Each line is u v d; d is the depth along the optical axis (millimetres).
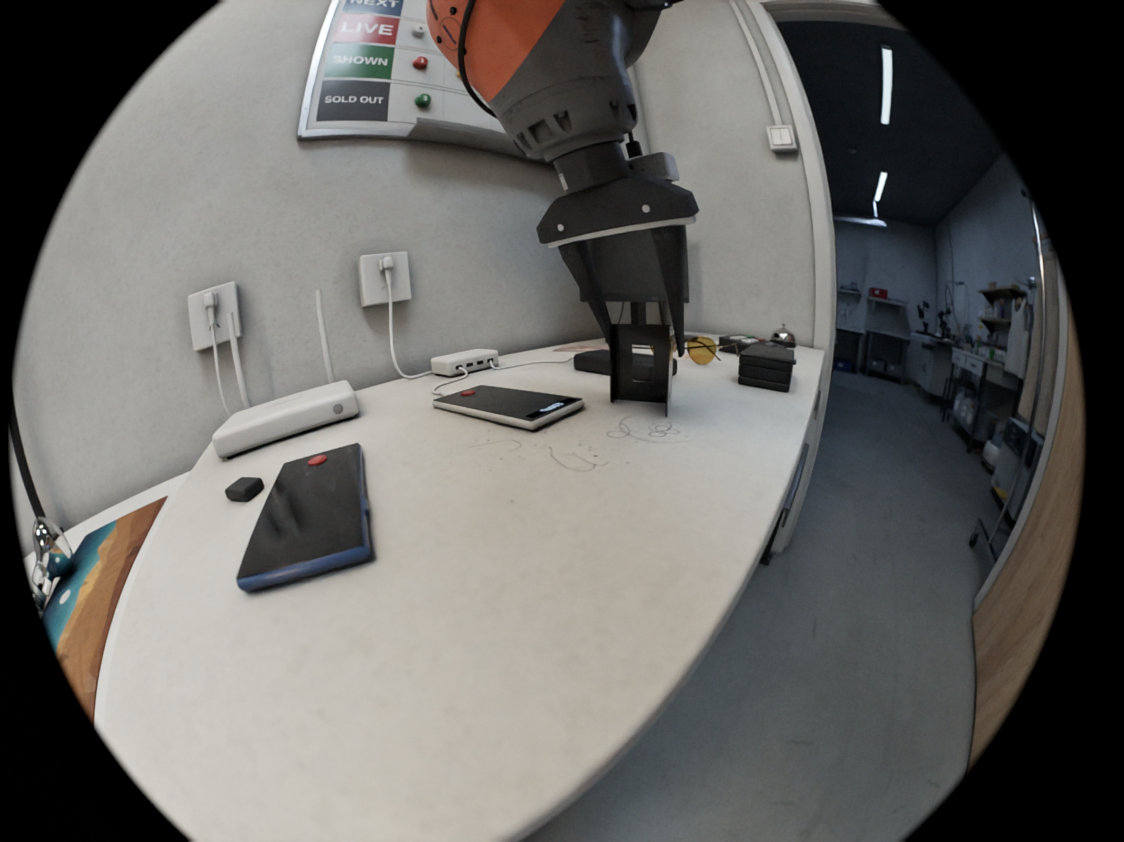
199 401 322
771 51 372
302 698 63
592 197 206
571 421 286
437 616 105
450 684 79
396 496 185
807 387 357
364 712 65
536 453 231
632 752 493
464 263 601
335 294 452
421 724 65
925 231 2179
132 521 162
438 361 517
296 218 360
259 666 68
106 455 182
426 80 381
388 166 431
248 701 53
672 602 104
